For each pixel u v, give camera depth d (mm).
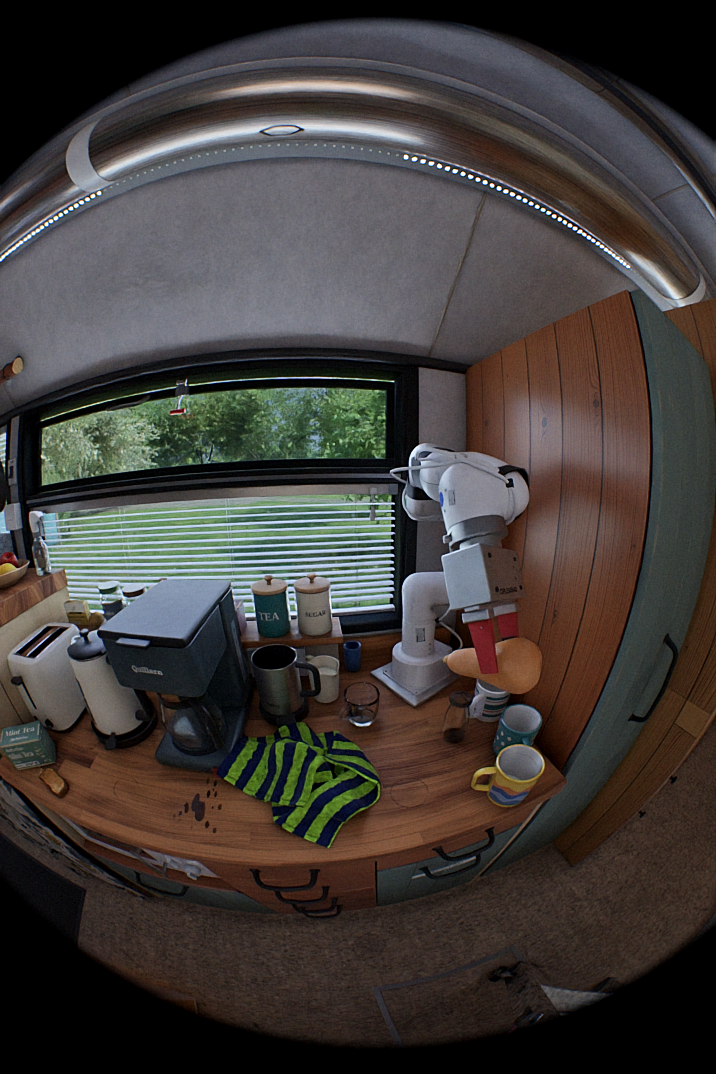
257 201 288
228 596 522
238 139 125
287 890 225
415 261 468
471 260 463
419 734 524
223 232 327
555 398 441
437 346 681
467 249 438
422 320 609
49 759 201
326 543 772
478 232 397
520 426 551
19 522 463
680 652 435
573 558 437
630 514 321
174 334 499
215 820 275
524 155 159
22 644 300
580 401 387
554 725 438
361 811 342
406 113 112
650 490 290
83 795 191
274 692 510
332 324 592
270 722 521
